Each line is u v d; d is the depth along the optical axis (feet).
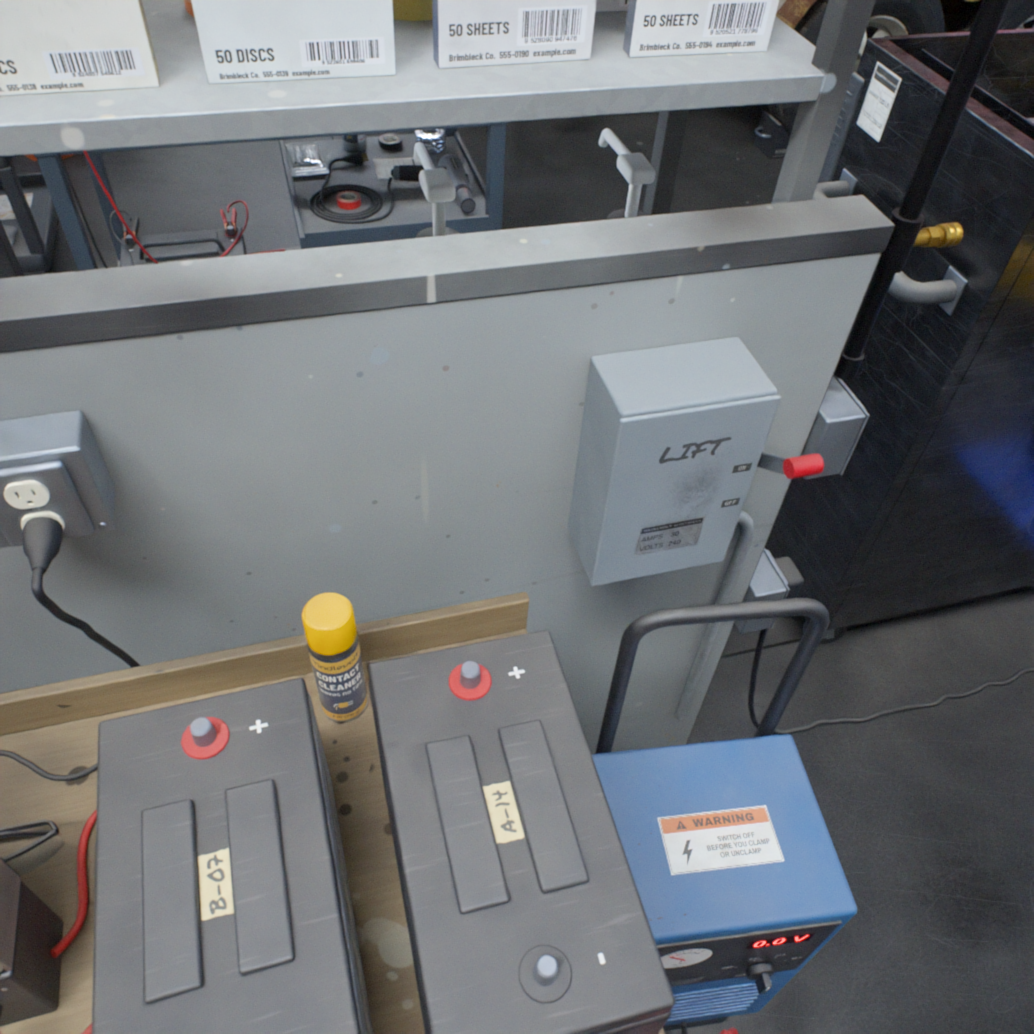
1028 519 5.892
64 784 2.977
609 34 2.846
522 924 2.085
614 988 2.002
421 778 2.319
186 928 2.014
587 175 11.730
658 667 4.719
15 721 3.040
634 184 3.211
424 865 2.166
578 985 2.002
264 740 2.368
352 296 2.531
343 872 2.522
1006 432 5.053
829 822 5.784
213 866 2.136
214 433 2.760
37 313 2.322
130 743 2.341
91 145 2.285
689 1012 4.424
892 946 5.277
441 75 2.549
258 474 2.935
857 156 4.917
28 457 2.412
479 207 7.337
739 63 2.738
